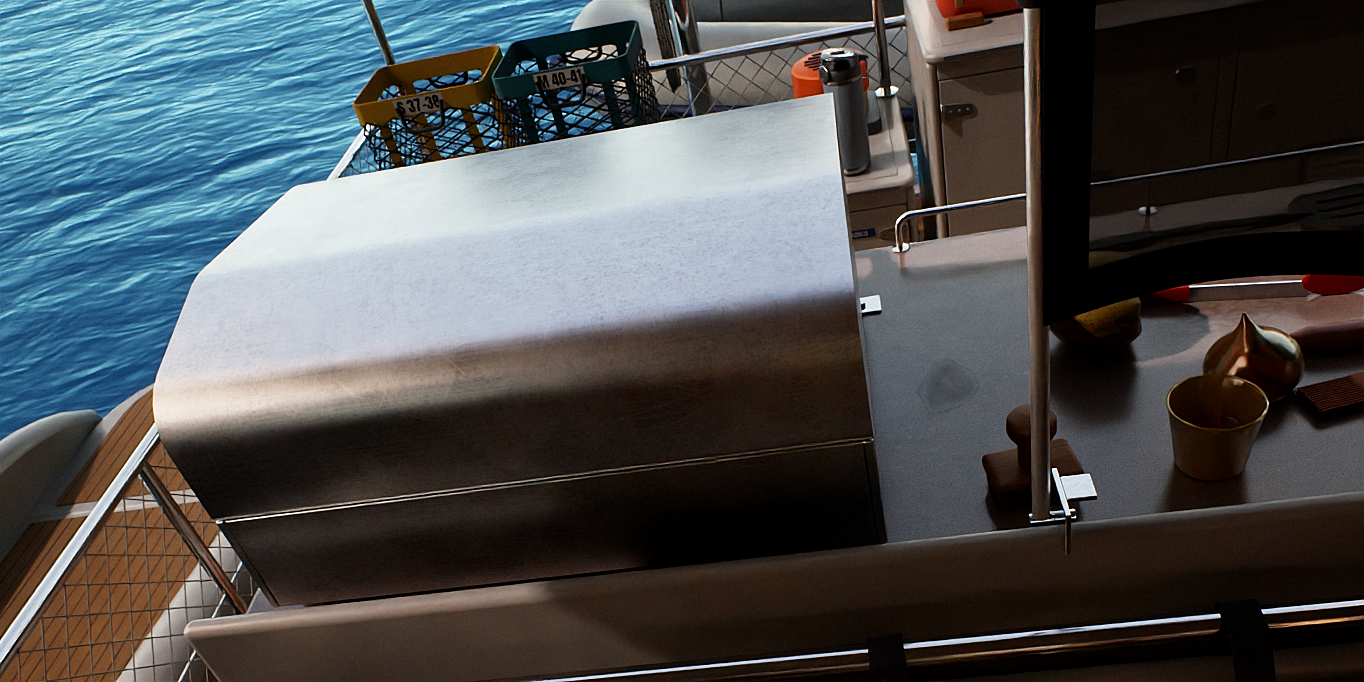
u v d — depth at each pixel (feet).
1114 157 1.937
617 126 7.824
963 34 6.878
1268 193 2.000
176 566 12.438
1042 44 1.782
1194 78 1.873
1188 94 1.890
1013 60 6.782
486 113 7.817
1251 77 1.872
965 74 6.849
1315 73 1.850
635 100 8.490
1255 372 2.940
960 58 6.736
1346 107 1.870
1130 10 1.780
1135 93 1.872
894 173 7.558
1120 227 2.028
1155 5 1.785
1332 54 1.823
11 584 12.784
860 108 7.355
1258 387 2.777
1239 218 2.038
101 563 12.759
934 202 7.673
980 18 6.898
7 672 11.589
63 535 13.352
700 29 11.724
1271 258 2.080
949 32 6.950
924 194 8.681
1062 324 3.238
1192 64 1.857
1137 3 1.776
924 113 7.553
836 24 11.412
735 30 11.595
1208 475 2.818
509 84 7.670
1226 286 3.383
